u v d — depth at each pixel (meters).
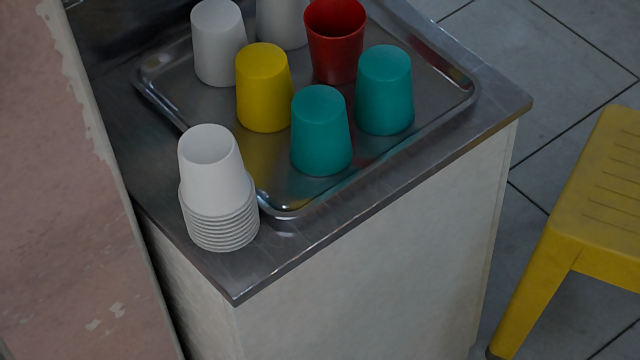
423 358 1.840
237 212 1.196
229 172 1.147
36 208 1.153
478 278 1.737
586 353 2.037
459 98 1.367
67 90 1.058
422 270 1.555
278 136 1.342
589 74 2.415
